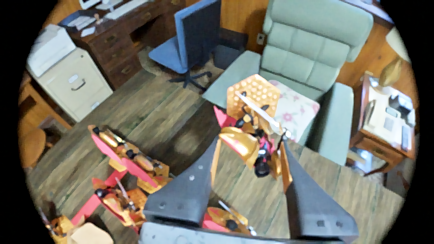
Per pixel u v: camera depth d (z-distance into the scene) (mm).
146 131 529
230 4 1667
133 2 1470
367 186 418
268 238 102
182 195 117
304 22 932
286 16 960
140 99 603
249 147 163
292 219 115
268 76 1308
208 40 1328
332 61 984
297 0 887
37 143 1022
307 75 1094
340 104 939
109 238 357
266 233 372
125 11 1376
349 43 883
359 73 1478
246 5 1595
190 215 106
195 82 1791
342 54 932
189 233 94
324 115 955
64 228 366
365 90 1060
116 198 309
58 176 446
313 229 96
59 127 1638
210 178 140
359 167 1185
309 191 119
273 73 1275
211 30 1305
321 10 852
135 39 2205
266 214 395
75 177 446
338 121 862
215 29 1340
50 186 428
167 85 639
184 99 599
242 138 165
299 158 471
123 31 1387
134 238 368
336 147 772
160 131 528
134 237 369
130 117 560
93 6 1560
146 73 681
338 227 95
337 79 1646
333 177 438
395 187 1067
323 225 97
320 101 1213
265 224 383
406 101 871
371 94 1040
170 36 1900
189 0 1860
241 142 164
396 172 1133
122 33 1389
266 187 430
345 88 1049
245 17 1693
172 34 1907
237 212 399
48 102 1573
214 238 92
